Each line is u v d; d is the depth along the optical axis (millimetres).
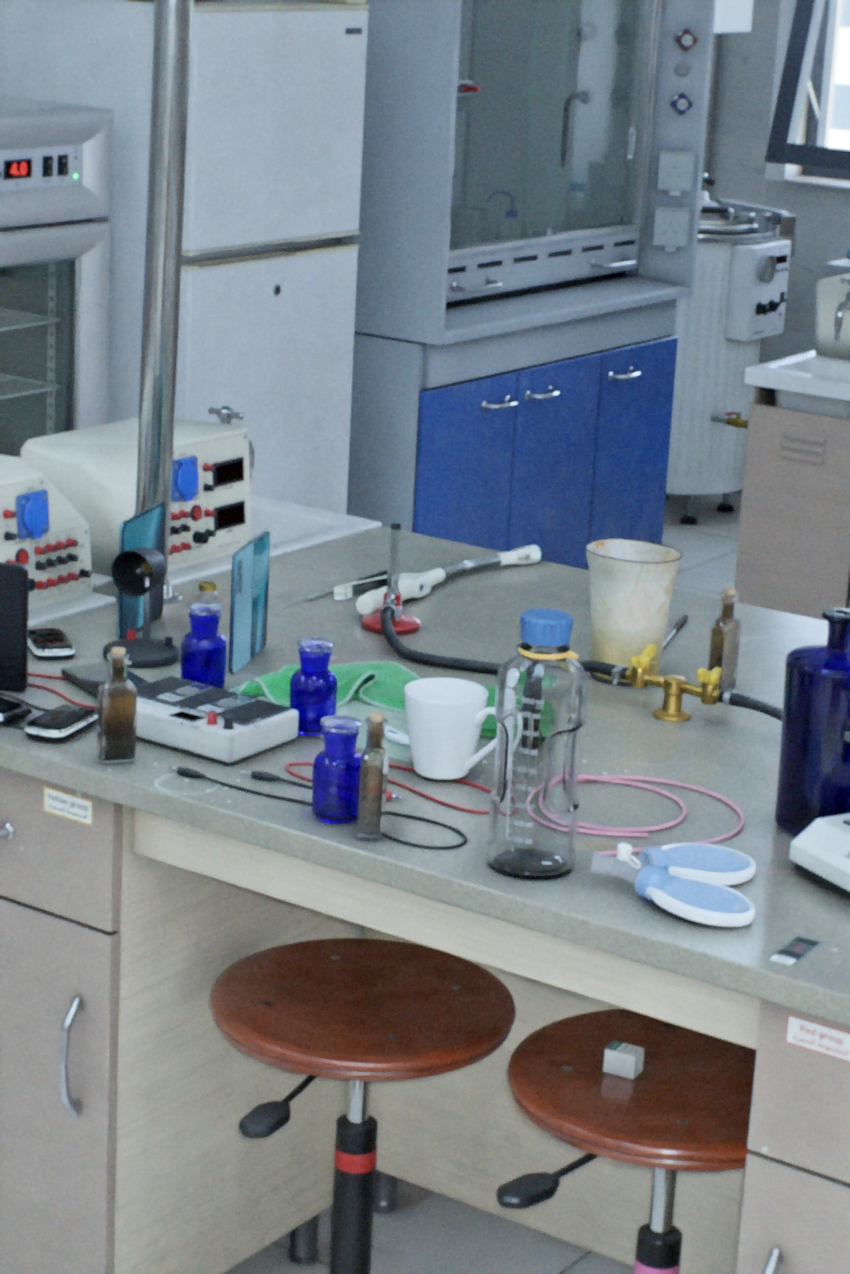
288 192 5626
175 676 3346
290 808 2897
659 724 3257
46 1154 3199
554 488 6662
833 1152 2558
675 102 6798
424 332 6055
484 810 2923
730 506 8176
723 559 7589
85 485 3767
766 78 8477
